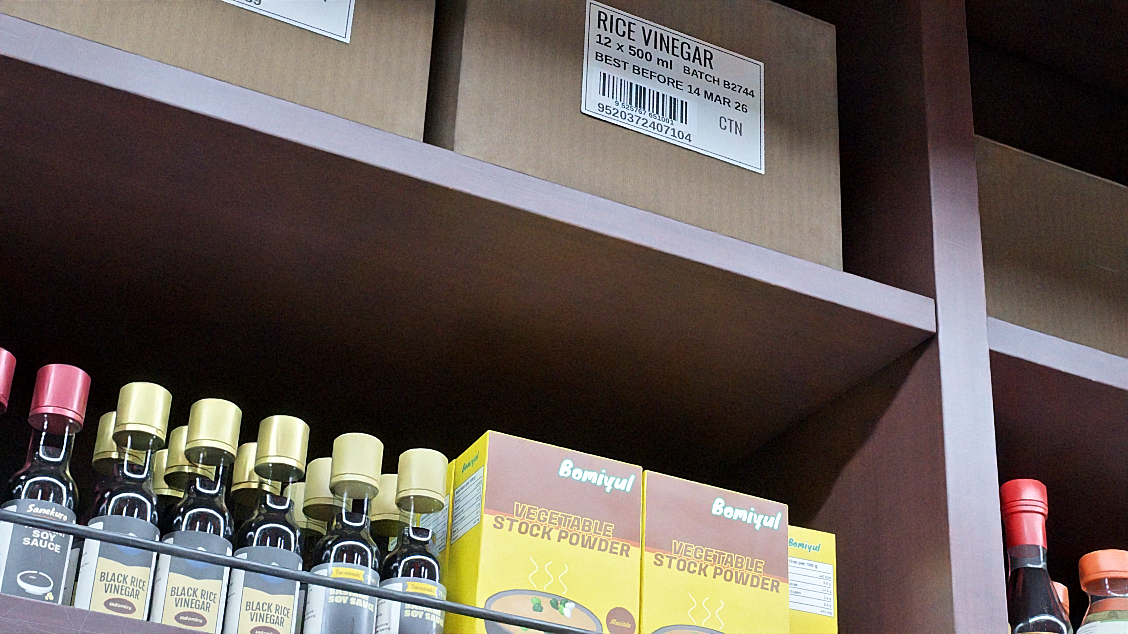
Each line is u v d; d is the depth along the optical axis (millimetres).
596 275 1131
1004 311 1347
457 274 1138
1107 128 1982
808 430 1290
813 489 1265
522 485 1036
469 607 958
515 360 1238
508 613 968
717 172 1190
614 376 1252
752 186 1200
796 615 1119
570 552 1032
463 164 1060
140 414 957
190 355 1252
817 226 1213
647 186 1157
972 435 1154
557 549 1029
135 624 865
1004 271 1364
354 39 1104
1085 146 1953
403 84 1107
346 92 1086
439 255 1118
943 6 1307
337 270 1140
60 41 972
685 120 1193
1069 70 1982
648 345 1210
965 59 1295
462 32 1138
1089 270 1407
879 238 1268
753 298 1148
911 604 1131
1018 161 1419
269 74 1066
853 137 1334
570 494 1047
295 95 1068
